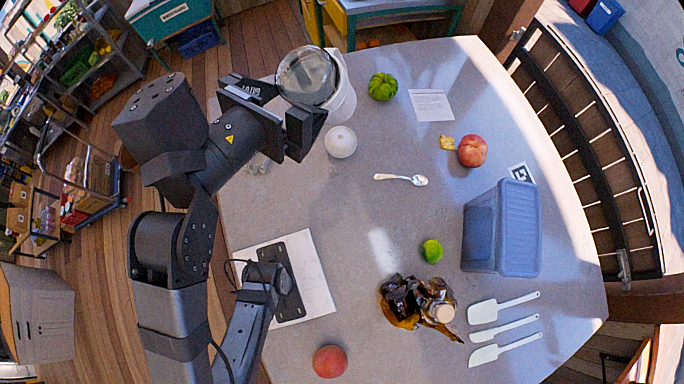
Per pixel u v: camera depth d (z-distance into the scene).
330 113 0.364
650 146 1.530
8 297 0.480
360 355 0.499
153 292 0.147
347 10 0.760
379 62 0.732
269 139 0.257
